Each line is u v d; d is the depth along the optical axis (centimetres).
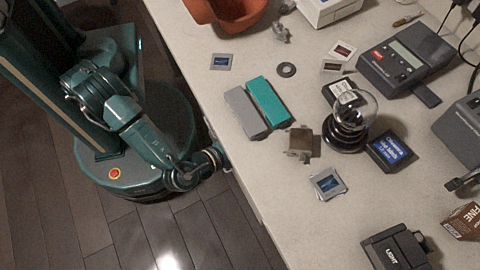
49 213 147.0
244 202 140.2
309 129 63.1
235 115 68.1
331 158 63.1
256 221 136.1
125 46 103.1
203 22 72.0
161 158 63.1
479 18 61.1
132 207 144.3
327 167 62.4
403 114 65.8
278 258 128.8
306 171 62.4
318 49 75.4
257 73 74.0
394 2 79.5
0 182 156.6
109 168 126.9
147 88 142.6
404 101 67.1
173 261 132.2
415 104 66.5
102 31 107.1
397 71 65.2
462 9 69.4
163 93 140.5
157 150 62.8
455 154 59.4
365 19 78.0
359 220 57.4
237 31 78.0
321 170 62.2
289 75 72.3
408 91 68.0
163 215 141.2
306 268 54.8
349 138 60.3
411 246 49.4
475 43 70.1
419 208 57.3
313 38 77.0
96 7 206.2
